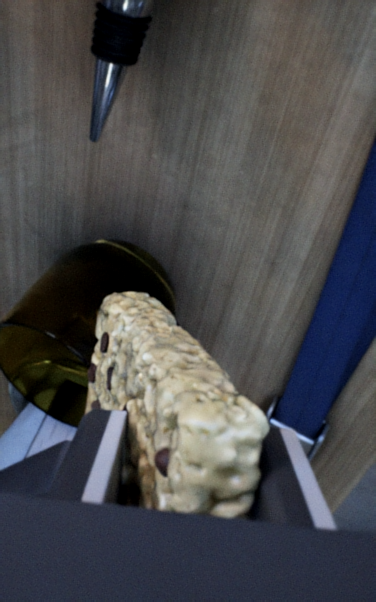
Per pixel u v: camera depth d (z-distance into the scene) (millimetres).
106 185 370
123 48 279
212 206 341
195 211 349
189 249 369
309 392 380
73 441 128
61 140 366
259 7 264
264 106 290
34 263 453
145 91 317
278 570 71
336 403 387
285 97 282
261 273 353
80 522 76
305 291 345
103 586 66
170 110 317
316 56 264
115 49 278
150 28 294
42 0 314
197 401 116
